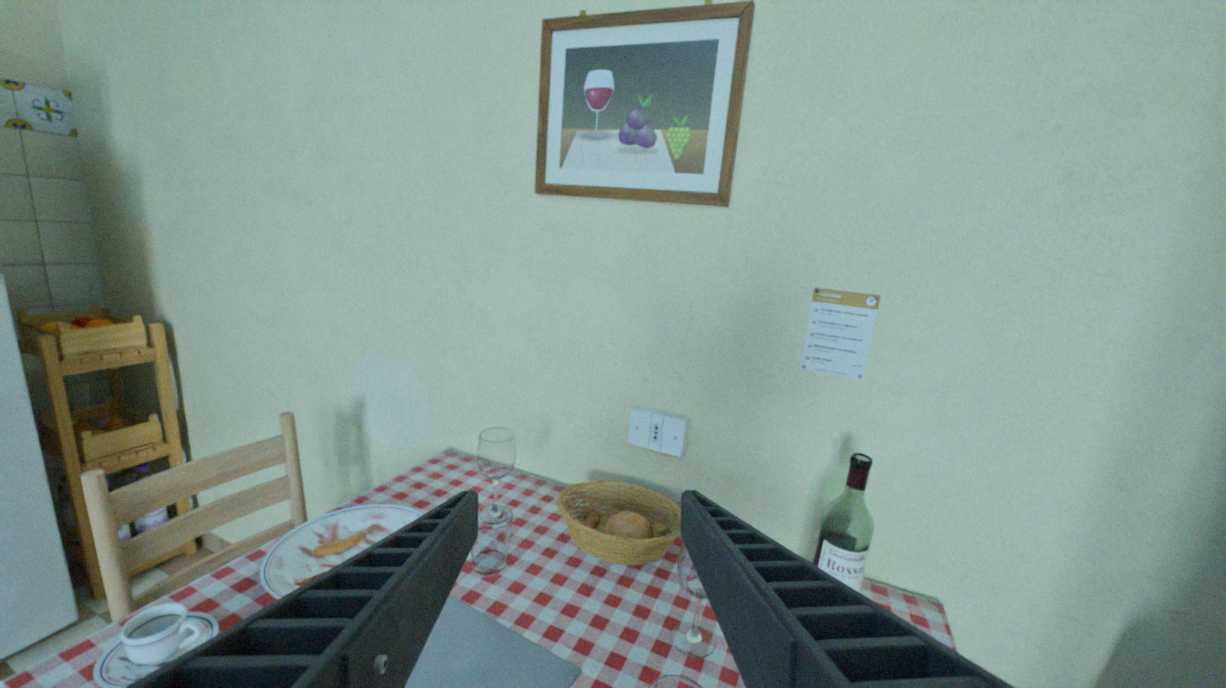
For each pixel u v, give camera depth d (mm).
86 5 1527
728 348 914
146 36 1432
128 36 1467
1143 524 715
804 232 825
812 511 909
